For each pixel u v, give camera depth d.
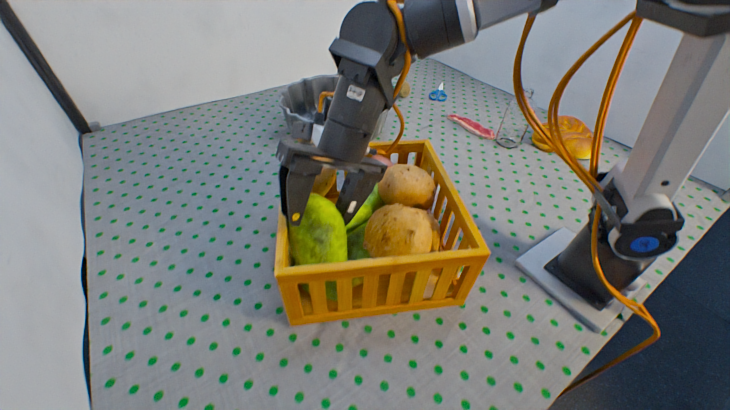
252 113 0.838
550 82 0.862
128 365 0.376
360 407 0.351
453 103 0.916
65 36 0.641
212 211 0.568
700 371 1.175
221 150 0.709
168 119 0.803
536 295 0.461
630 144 0.766
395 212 0.380
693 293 1.420
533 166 0.698
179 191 0.605
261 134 0.763
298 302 0.375
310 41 0.937
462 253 0.358
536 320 0.433
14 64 0.545
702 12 0.247
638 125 0.739
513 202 0.609
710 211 0.606
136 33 0.704
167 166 0.661
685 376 1.161
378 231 0.381
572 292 0.453
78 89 0.702
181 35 0.752
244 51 0.850
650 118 0.325
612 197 0.399
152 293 0.446
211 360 0.383
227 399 0.353
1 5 0.561
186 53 0.780
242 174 0.648
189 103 0.854
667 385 1.136
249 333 0.408
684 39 0.278
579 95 0.818
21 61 0.594
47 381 0.301
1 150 0.392
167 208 0.570
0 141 0.401
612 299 0.430
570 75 0.365
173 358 0.383
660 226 0.340
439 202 0.492
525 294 0.462
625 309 0.449
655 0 0.292
